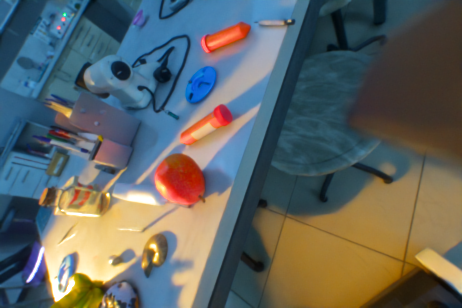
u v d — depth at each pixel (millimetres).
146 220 389
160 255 321
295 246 920
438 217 681
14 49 2714
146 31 828
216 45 419
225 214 287
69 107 444
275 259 953
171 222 344
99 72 479
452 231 652
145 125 534
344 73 508
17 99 2806
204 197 317
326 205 899
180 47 567
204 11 551
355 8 1150
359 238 790
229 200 289
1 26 2479
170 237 333
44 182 2689
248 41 384
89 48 2858
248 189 332
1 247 2593
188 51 525
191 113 420
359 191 842
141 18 870
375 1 929
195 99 411
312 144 497
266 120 328
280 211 1017
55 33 2685
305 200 961
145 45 772
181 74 507
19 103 2826
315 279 832
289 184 1036
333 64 535
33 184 2611
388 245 733
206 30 506
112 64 472
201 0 589
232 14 455
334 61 537
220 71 407
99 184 588
